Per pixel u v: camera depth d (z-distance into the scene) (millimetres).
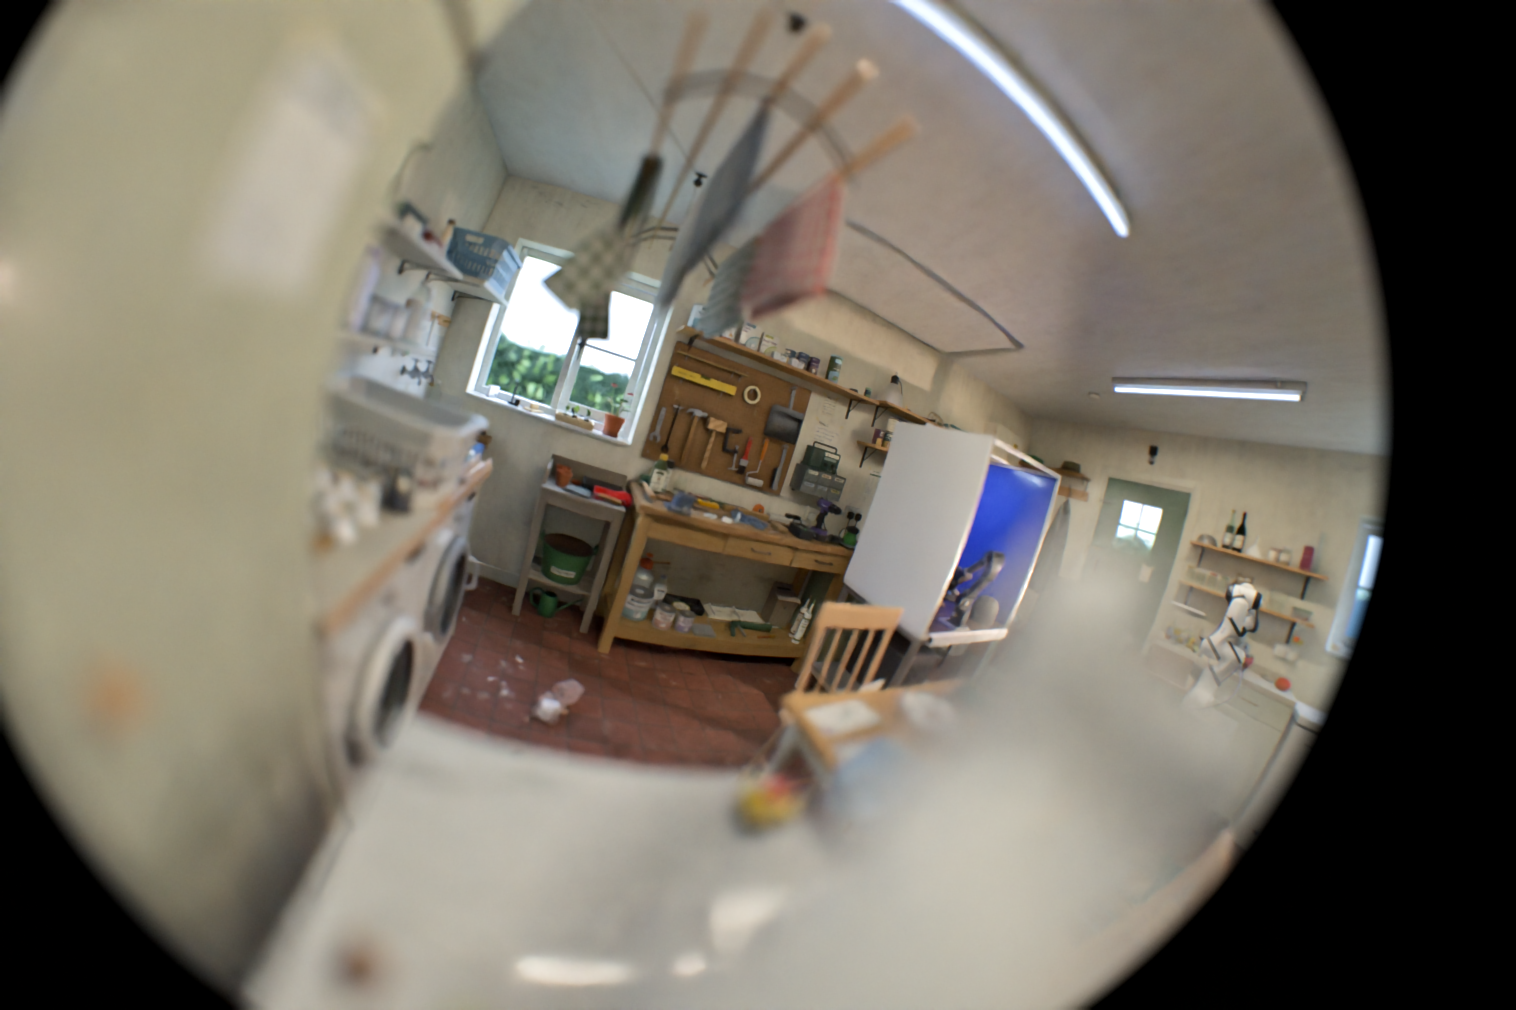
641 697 1696
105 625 87
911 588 1534
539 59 1118
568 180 2168
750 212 1979
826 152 1272
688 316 2471
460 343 2258
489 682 1441
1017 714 68
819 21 697
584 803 370
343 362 1210
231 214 174
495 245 1770
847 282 2375
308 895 224
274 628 320
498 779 364
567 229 2319
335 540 647
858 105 960
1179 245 555
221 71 105
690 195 2000
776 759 112
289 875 201
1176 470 1457
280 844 212
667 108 742
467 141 1506
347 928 97
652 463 2489
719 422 2452
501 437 2333
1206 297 593
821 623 1234
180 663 153
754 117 814
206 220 153
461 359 2265
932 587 1417
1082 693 54
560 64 1139
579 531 2442
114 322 98
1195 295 633
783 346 2584
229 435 238
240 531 262
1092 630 70
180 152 107
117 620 98
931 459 1691
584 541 2375
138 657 109
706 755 1356
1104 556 84
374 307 1059
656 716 1573
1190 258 550
